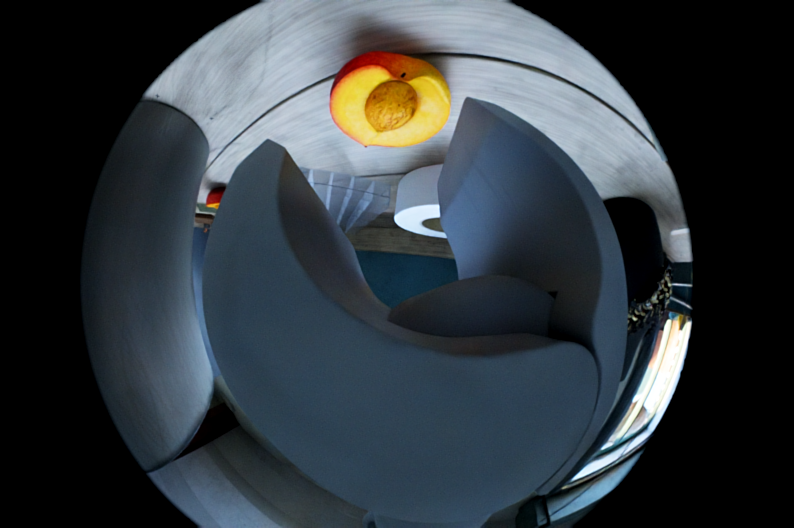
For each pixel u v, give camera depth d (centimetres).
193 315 11.8
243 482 50.3
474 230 6.7
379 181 22.3
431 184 16.5
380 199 29.1
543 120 5.5
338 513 54.8
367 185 23.9
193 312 11.9
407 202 18.9
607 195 7.5
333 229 5.5
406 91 5.4
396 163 17.3
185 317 9.7
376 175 20.8
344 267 5.1
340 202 31.9
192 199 9.4
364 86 5.1
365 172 20.0
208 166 13.0
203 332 65.0
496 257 5.6
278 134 11.2
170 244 7.2
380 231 50.0
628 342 5.9
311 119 10.0
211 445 67.1
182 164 5.9
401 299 51.4
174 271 8.1
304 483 78.4
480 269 6.9
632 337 5.5
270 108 7.6
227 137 9.1
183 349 8.5
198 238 58.6
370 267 54.0
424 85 5.1
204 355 13.0
